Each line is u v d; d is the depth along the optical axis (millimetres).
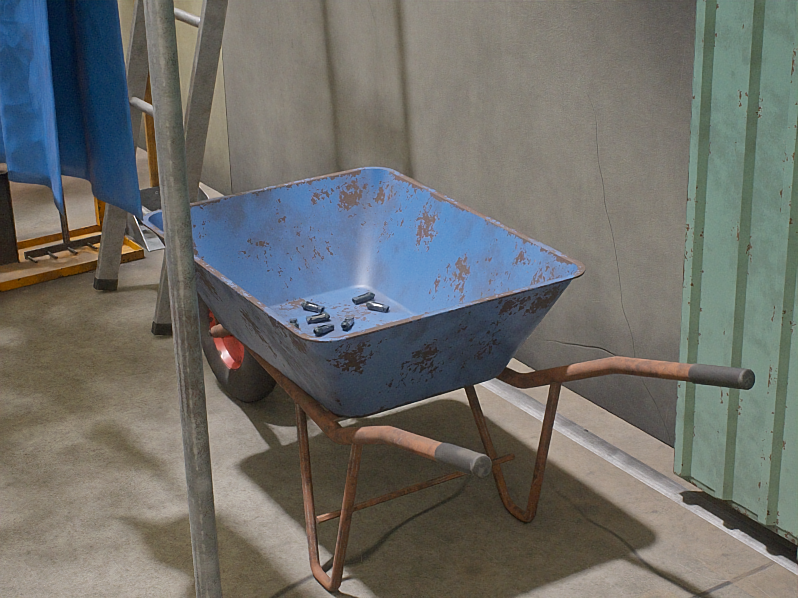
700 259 3115
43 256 4805
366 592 3064
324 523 3309
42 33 2448
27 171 2703
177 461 3578
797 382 2969
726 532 3237
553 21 3581
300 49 4623
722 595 3024
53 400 3887
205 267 3061
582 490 3411
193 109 4053
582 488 3420
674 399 3533
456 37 3925
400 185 3547
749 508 3172
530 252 3145
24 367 4071
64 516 3362
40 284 4605
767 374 3034
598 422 3706
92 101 2577
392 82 4232
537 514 3322
